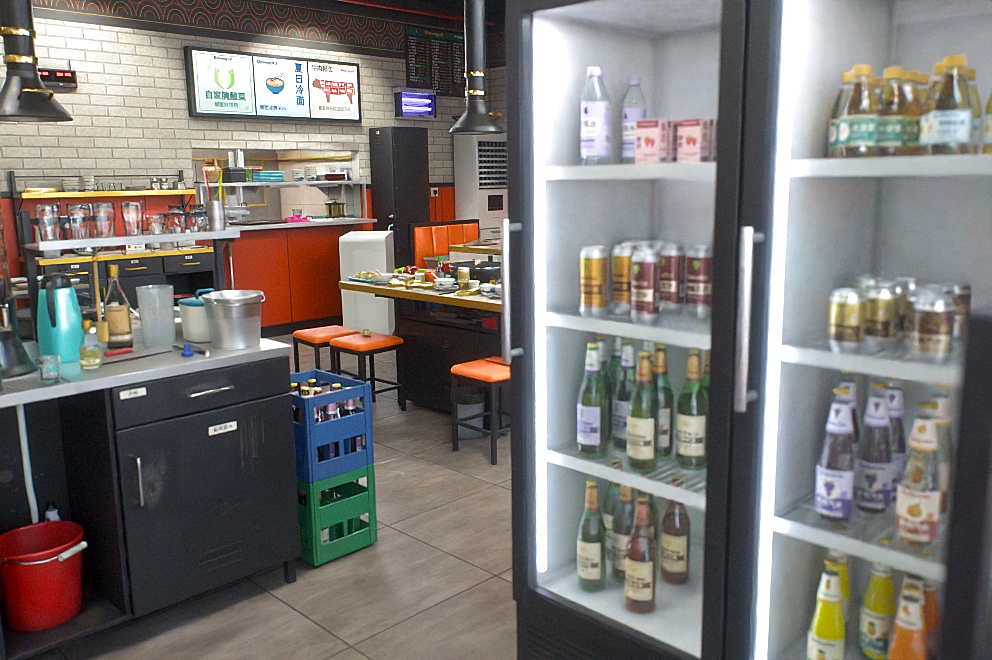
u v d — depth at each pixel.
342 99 7.369
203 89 6.471
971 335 0.587
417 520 3.316
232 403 2.564
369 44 7.587
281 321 7.273
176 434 2.448
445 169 8.404
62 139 5.870
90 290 4.053
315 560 2.915
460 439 4.328
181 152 6.477
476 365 4.027
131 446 2.358
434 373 4.708
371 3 7.084
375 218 7.778
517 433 2.061
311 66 7.114
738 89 1.525
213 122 6.631
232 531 2.615
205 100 6.492
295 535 2.784
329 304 7.605
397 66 7.837
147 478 2.402
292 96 7.019
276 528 2.728
